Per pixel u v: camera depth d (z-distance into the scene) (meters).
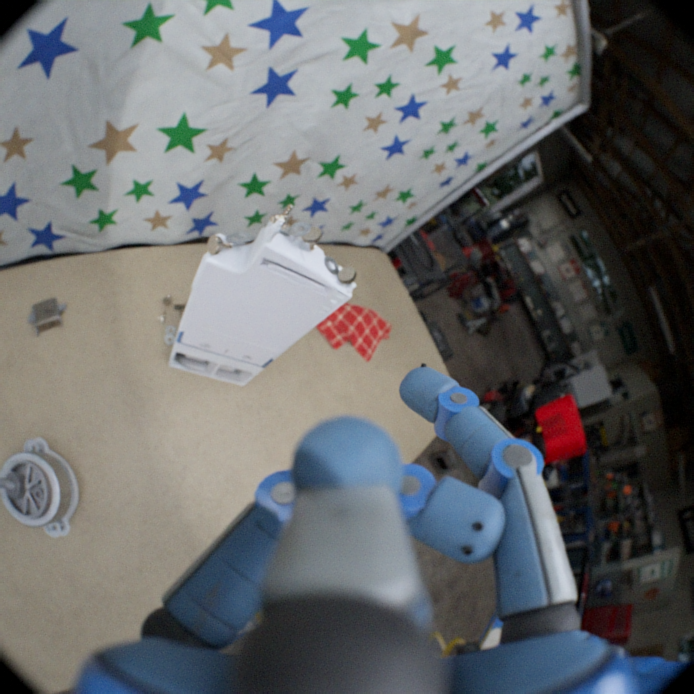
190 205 0.475
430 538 0.060
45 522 0.160
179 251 0.553
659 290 4.786
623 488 2.547
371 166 0.622
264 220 0.658
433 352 1.099
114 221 0.392
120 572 0.255
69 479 0.242
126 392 0.388
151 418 0.403
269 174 0.513
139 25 0.117
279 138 0.436
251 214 0.607
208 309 0.317
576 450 1.868
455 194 0.902
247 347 0.405
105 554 0.254
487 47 0.310
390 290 1.070
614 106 1.720
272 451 0.529
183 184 0.415
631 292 5.349
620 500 4.021
